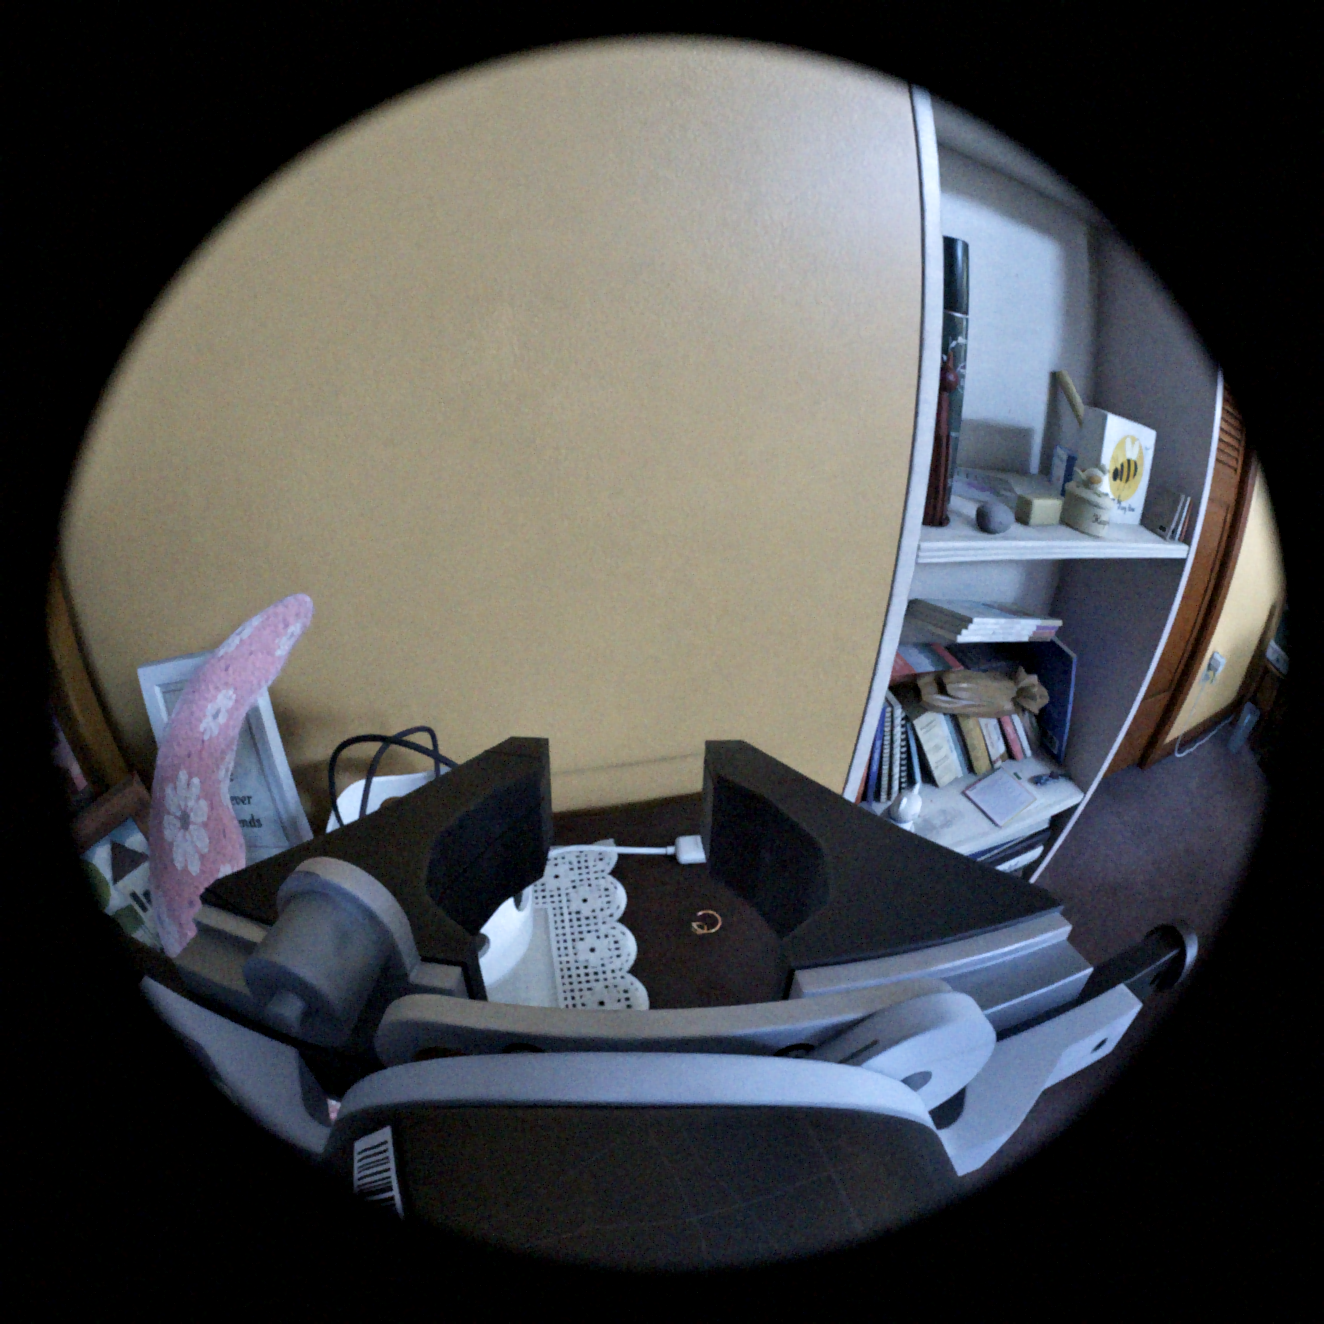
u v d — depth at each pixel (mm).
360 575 354
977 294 540
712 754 123
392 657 394
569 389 321
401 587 367
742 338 321
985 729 797
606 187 248
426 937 56
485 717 441
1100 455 493
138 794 225
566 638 417
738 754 123
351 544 341
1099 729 762
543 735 462
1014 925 58
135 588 299
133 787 222
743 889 108
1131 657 678
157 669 325
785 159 248
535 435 333
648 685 455
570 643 420
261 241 203
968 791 833
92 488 239
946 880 70
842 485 392
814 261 295
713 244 282
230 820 173
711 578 414
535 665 424
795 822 91
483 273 266
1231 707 1581
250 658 176
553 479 351
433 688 416
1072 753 834
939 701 695
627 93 205
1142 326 479
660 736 487
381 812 86
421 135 195
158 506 275
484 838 97
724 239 280
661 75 198
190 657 333
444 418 313
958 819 791
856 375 346
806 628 456
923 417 371
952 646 838
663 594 414
